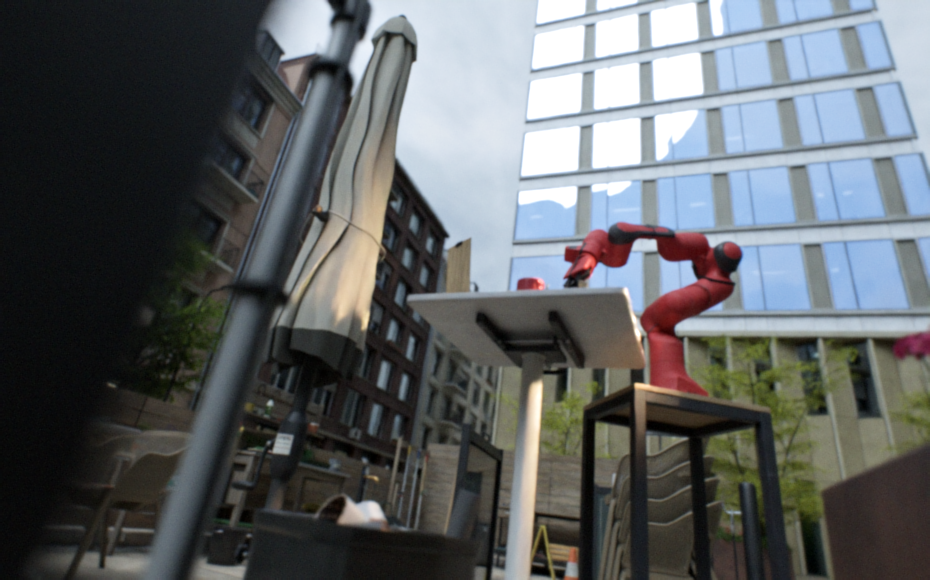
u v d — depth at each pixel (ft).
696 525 5.703
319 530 2.602
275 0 0.376
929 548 1.954
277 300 1.716
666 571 8.444
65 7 0.241
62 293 0.236
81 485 0.240
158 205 0.282
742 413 5.048
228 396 1.527
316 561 2.560
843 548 2.940
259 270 1.698
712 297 6.062
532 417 4.773
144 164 0.276
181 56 0.300
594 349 5.262
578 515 24.700
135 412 14.323
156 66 0.284
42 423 0.226
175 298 0.292
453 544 3.062
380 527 2.828
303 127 1.962
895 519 2.242
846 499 2.858
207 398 1.527
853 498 2.748
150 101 0.280
